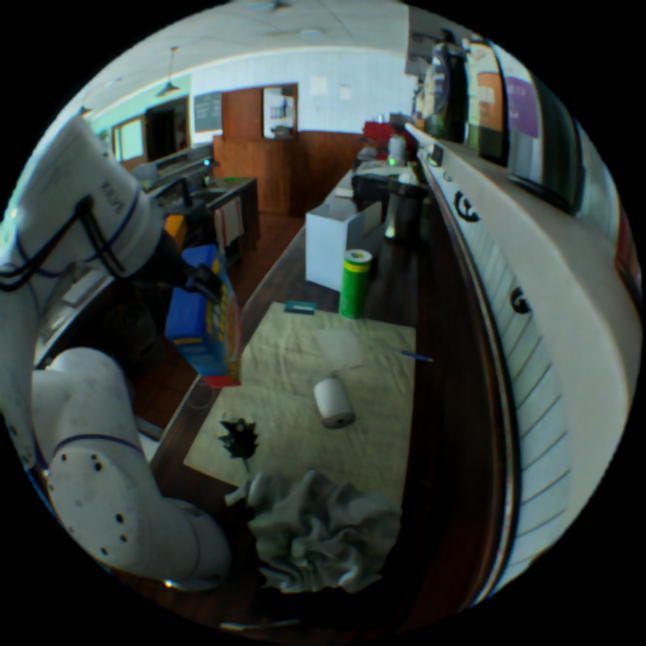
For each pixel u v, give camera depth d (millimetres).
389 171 1640
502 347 388
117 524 148
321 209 837
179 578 208
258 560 340
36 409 200
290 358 687
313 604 271
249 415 566
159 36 727
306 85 2775
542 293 77
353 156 3308
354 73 2535
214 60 2493
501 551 162
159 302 2097
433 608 177
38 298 158
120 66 1020
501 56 75
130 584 187
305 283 923
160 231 268
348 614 248
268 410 577
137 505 180
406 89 2520
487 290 497
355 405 591
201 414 559
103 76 957
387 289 910
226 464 479
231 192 2353
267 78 2770
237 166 3739
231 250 2787
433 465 480
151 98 3048
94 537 120
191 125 3384
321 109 2974
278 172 3685
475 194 164
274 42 2022
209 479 452
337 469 483
